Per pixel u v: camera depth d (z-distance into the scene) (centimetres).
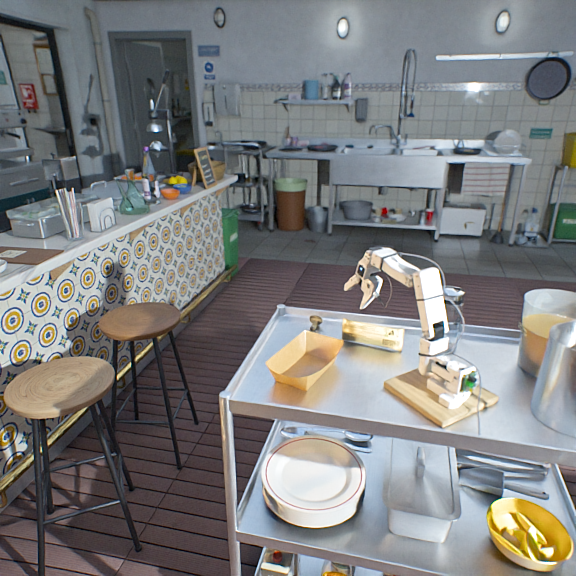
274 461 127.8
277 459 128.6
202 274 351.7
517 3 479.5
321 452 132.4
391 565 105.0
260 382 107.7
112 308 245.4
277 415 96.6
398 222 529.9
